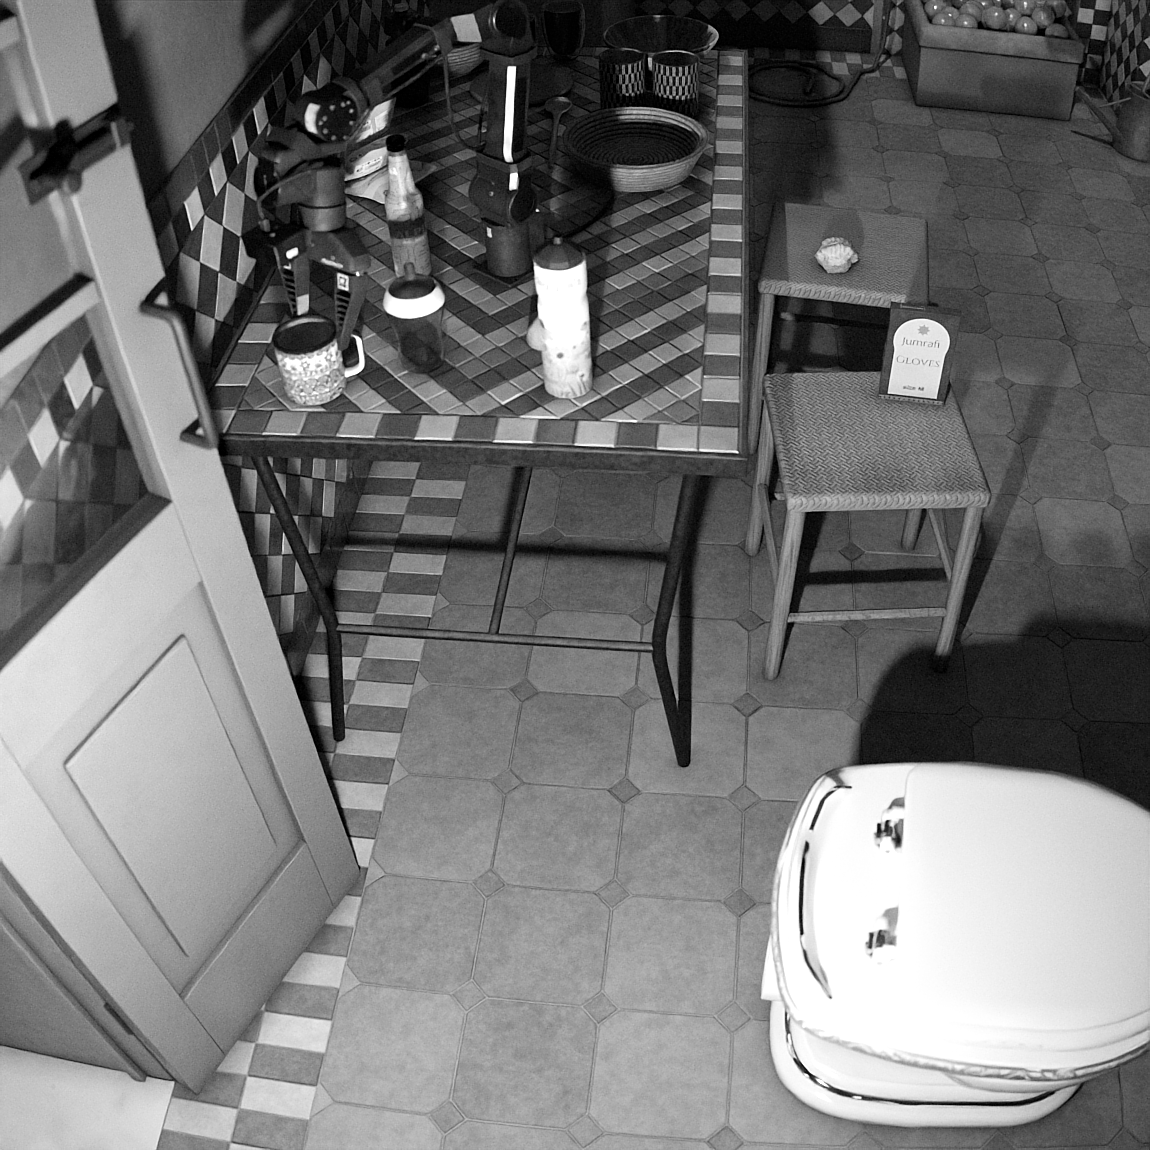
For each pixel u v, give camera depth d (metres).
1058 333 2.869
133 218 1.035
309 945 1.850
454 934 1.857
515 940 1.845
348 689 2.201
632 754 2.077
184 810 1.431
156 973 1.474
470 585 2.365
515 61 1.512
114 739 1.269
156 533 1.221
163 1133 1.633
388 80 1.400
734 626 2.263
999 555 2.358
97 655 1.198
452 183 1.965
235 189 1.746
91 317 1.074
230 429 1.544
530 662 2.226
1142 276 3.053
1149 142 3.471
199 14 1.553
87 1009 1.506
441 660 2.238
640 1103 1.654
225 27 1.646
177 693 1.346
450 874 1.931
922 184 3.397
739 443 1.480
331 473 2.336
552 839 1.968
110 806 1.297
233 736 1.492
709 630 2.259
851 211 2.448
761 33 4.099
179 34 1.501
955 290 3.006
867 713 2.111
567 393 1.542
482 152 1.642
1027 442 2.589
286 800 1.650
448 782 2.054
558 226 1.849
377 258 1.811
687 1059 1.697
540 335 1.507
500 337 1.650
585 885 1.907
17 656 1.092
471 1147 1.618
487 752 2.094
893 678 2.161
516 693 2.179
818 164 3.490
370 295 1.740
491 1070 1.700
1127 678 2.128
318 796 1.714
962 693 2.129
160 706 1.325
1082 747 2.031
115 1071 1.701
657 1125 1.630
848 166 3.478
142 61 1.410
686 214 1.860
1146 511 2.427
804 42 4.101
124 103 1.381
